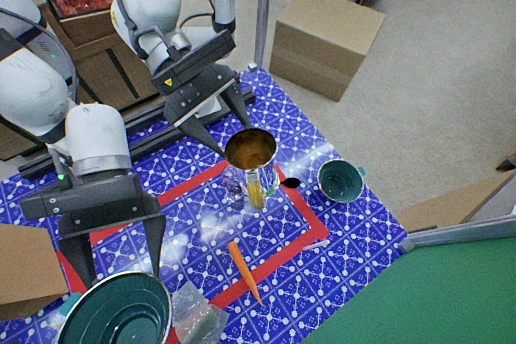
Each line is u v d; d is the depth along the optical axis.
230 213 0.733
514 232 0.439
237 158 0.445
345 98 2.092
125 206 0.344
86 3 1.192
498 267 0.394
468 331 0.318
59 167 0.277
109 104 1.725
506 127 2.033
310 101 2.062
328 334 0.549
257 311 0.629
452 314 0.364
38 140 1.634
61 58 0.482
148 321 0.376
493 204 0.806
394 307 0.479
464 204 0.992
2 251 0.530
